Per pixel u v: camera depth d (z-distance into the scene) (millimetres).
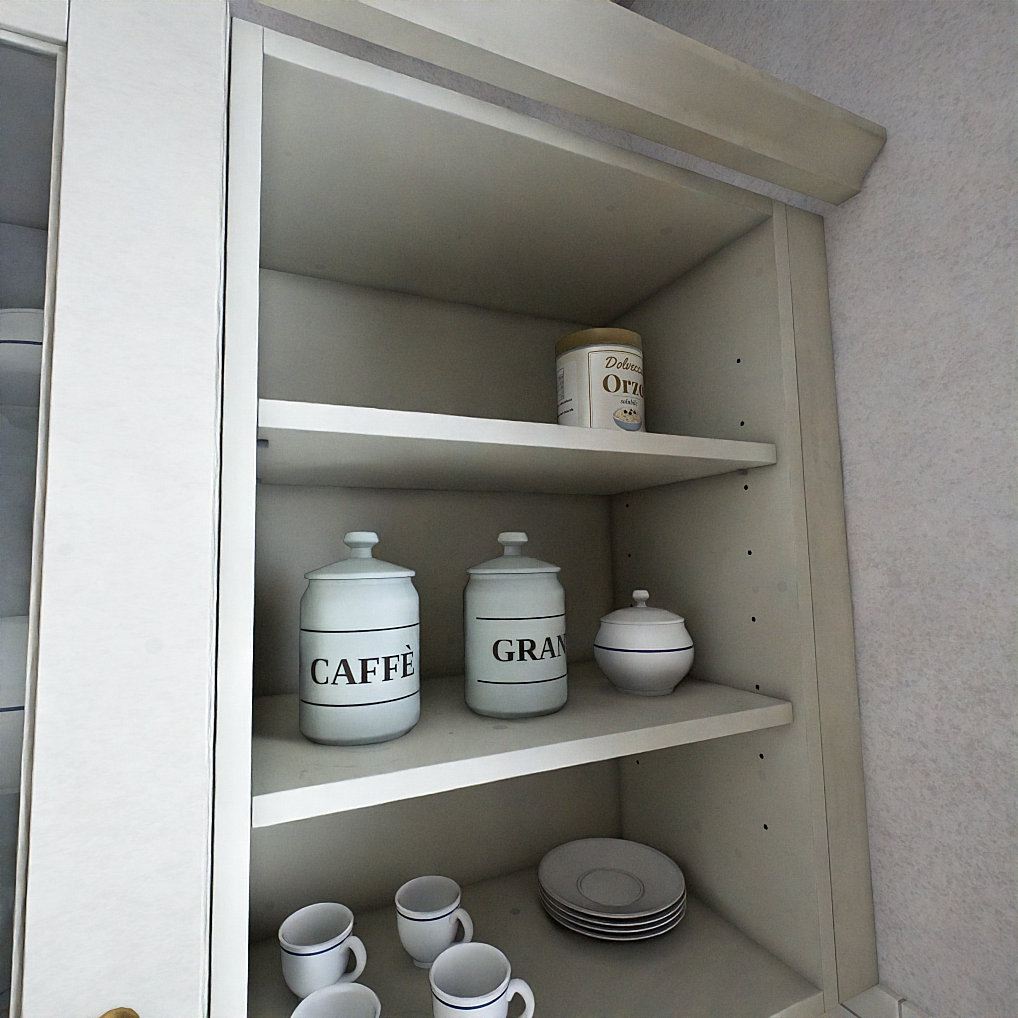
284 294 620
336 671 414
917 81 495
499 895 623
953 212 468
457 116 408
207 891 295
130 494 279
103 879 262
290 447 409
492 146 439
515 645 476
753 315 555
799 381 533
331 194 492
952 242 469
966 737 454
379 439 388
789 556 514
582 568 745
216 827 308
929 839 477
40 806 255
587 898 571
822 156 507
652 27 405
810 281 552
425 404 675
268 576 589
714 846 590
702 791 607
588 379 573
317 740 416
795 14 608
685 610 635
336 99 391
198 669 285
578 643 733
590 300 705
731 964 511
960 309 463
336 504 623
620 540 747
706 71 431
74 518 269
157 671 278
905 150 504
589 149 453
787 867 511
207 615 289
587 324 778
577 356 581
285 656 589
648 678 529
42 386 272
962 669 457
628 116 436
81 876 259
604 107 427
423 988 490
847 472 548
